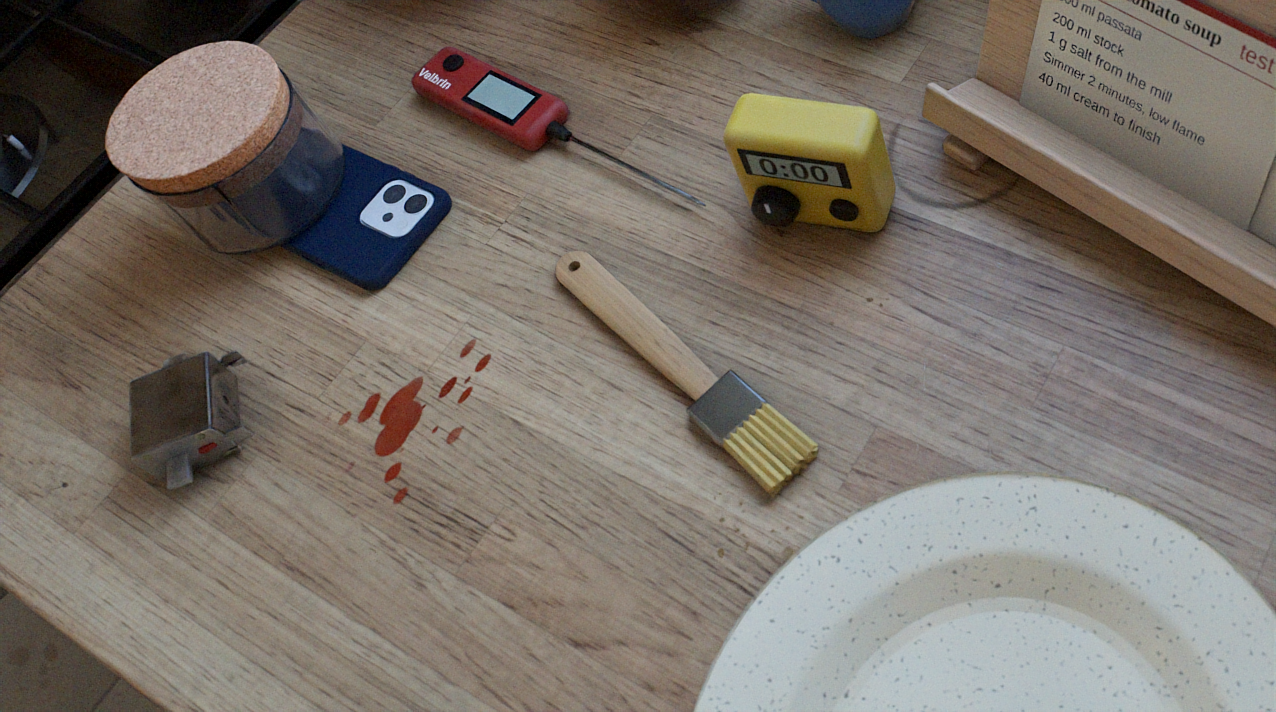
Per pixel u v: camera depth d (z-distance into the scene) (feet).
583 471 2.034
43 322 2.334
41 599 2.003
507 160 2.438
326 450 2.108
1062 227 2.206
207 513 2.062
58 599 2.000
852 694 1.766
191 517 2.061
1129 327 2.077
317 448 2.112
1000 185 2.273
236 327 2.277
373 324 2.248
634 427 2.070
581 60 2.572
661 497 1.993
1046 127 2.234
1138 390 2.010
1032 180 2.145
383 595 1.946
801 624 1.780
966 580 1.820
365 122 2.540
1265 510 1.874
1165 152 2.114
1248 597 1.727
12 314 2.354
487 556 1.966
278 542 2.018
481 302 2.250
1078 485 1.846
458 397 2.140
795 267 2.219
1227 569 1.751
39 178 2.746
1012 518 1.836
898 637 1.803
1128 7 2.041
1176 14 1.986
